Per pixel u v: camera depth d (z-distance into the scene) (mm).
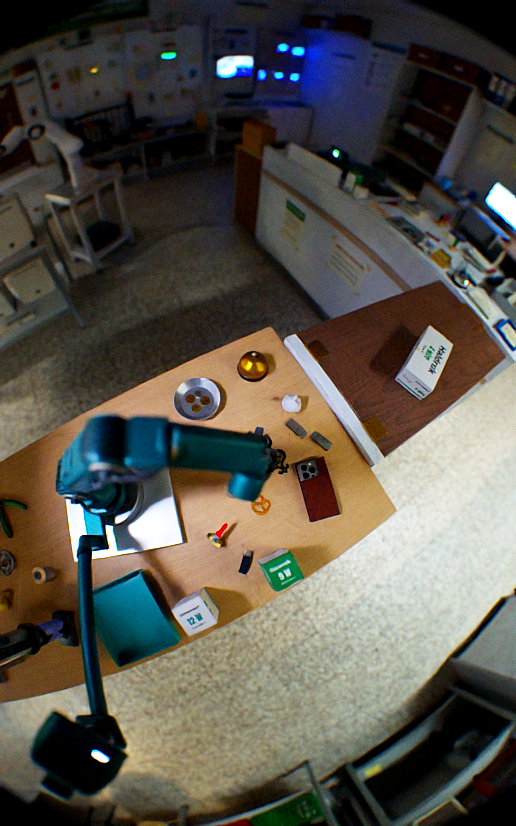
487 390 1992
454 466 1720
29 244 1214
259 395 810
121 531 629
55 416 1639
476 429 1843
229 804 794
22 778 599
